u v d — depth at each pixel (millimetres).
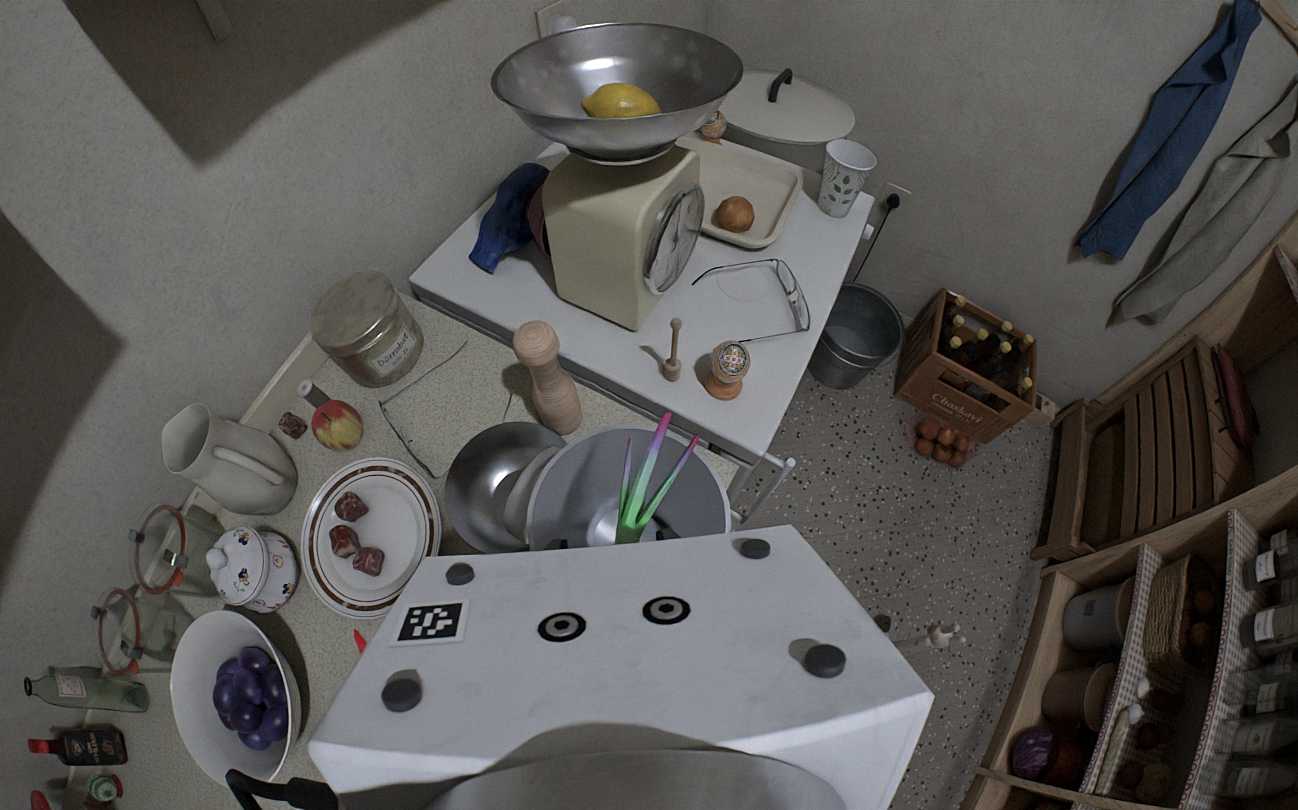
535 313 619
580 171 460
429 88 539
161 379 396
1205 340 714
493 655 69
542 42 399
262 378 537
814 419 1461
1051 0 489
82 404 305
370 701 57
